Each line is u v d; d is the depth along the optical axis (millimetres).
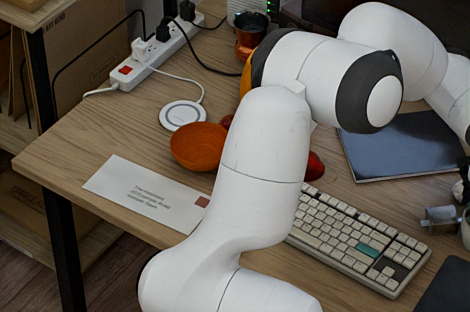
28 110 2624
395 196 2130
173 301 1458
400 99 1428
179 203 2114
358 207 2109
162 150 2220
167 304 1463
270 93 1400
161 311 1471
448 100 1753
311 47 1445
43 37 2484
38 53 2327
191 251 1451
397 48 1484
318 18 2184
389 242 2015
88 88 2719
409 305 1943
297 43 1462
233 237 1416
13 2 2288
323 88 1412
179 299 1455
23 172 2199
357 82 1385
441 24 2013
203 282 1445
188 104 2304
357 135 2235
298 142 1399
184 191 2137
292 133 1392
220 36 2481
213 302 1442
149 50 2398
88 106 2314
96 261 2982
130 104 2319
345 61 1409
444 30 2018
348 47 1434
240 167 1400
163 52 2395
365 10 1494
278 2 2373
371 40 1473
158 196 2127
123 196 2128
